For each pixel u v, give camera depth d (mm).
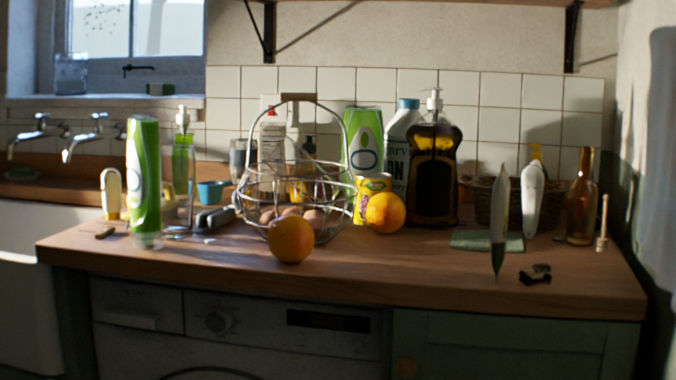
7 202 1701
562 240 1281
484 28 1558
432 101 1322
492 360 1038
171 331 1236
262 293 1183
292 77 1668
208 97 1726
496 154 1597
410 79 1609
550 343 1006
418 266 1119
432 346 1055
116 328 1269
